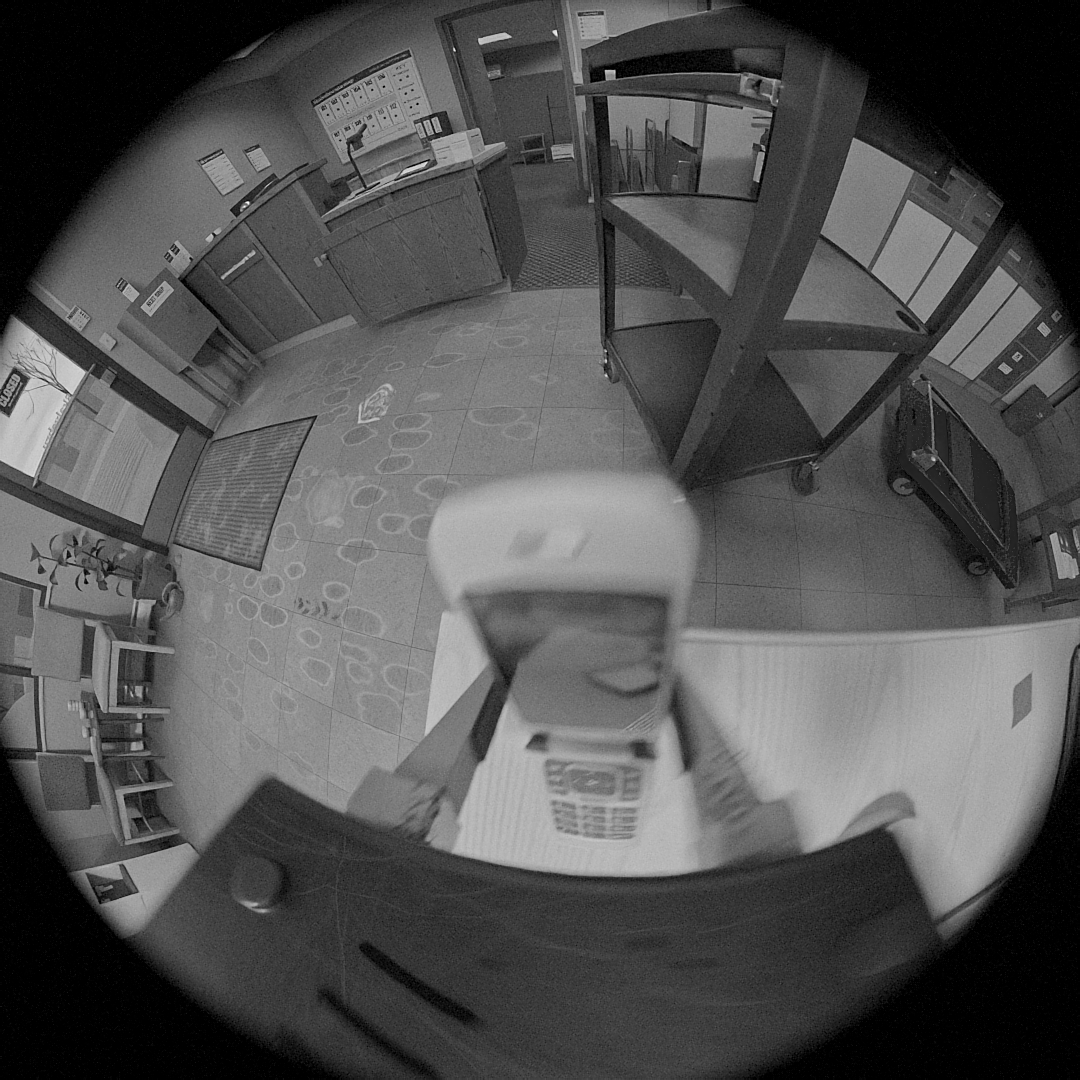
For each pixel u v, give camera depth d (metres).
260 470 1.339
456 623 0.201
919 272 0.515
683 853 0.133
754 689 0.159
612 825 0.108
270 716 0.926
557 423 1.096
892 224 0.419
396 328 1.497
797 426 0.751
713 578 0.858
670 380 0.858
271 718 0.923
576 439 1.063
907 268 0.543
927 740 0.110
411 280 1.191
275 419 1.470
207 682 1.022
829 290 0.321
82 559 0.677
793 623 0.773
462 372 1.261
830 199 0.120
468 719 0.066
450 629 0.200
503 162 0.941
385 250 1.002
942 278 0.447
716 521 0.905
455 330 1.380
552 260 1.504
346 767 0.834
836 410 0.947
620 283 1.337
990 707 0.090
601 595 0.054
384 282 1.162
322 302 1.404
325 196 0.808
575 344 1.215
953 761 0.092
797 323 0.292
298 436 1.346
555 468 1.041
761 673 0.161
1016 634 0.095
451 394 1.227
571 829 0.115
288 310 1.410
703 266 0.361
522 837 0.152
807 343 0.321
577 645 0.063
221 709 0.967
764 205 0.170
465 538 0.054
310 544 1.122
